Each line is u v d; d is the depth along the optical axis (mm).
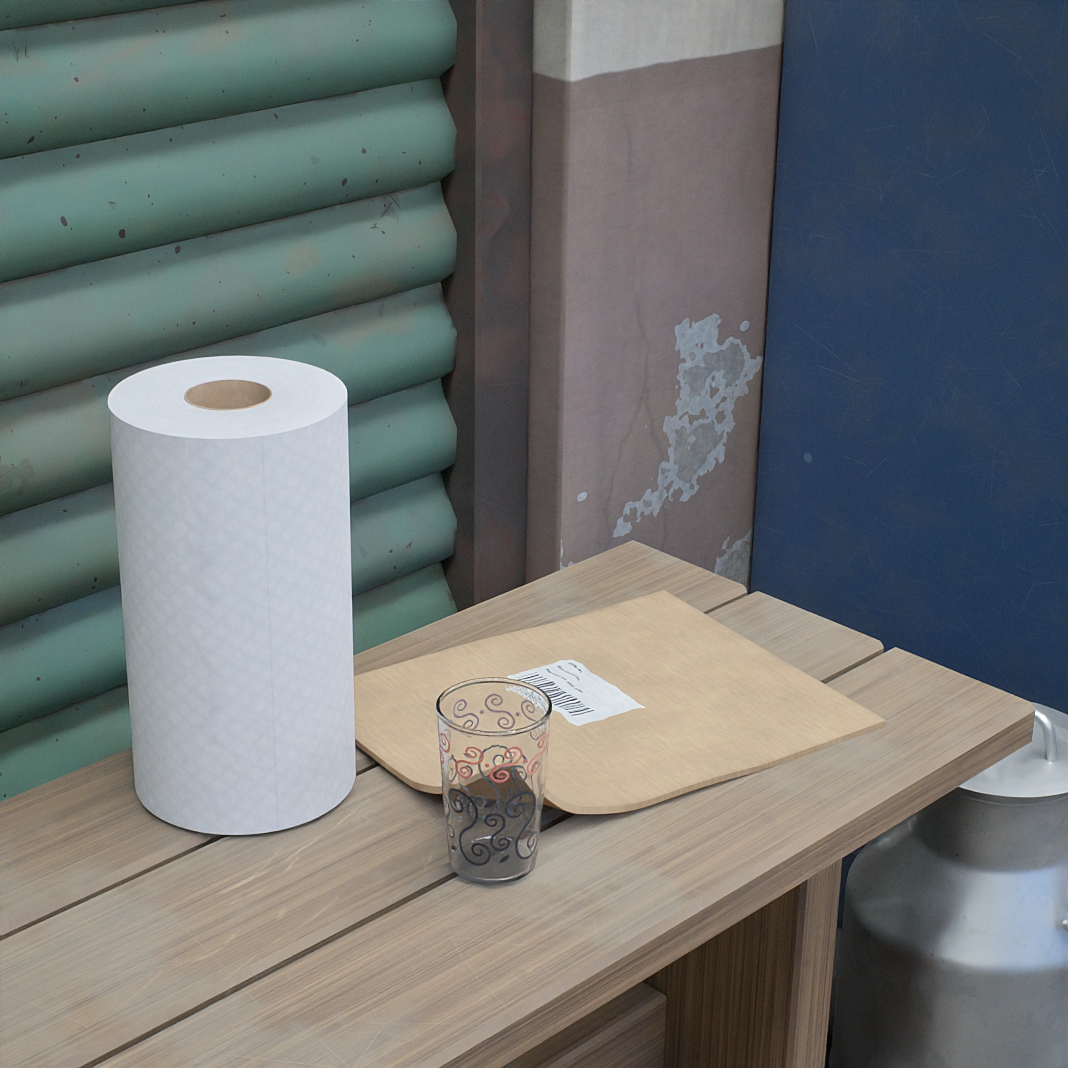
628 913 1097
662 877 1128
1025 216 1527
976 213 1556
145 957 1056
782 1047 1328
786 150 1665
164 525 1087
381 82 1456
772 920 1302
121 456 1093
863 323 1658
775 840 1163
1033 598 1616
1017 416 1580
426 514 1610
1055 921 1484
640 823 1177
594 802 1175
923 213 1589
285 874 1125
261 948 1064
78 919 1085
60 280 1325
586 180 1532
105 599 1426
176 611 1105
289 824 1161
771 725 1272
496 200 1522
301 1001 1025
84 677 1414
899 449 1668
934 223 1585
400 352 1531
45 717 1422
